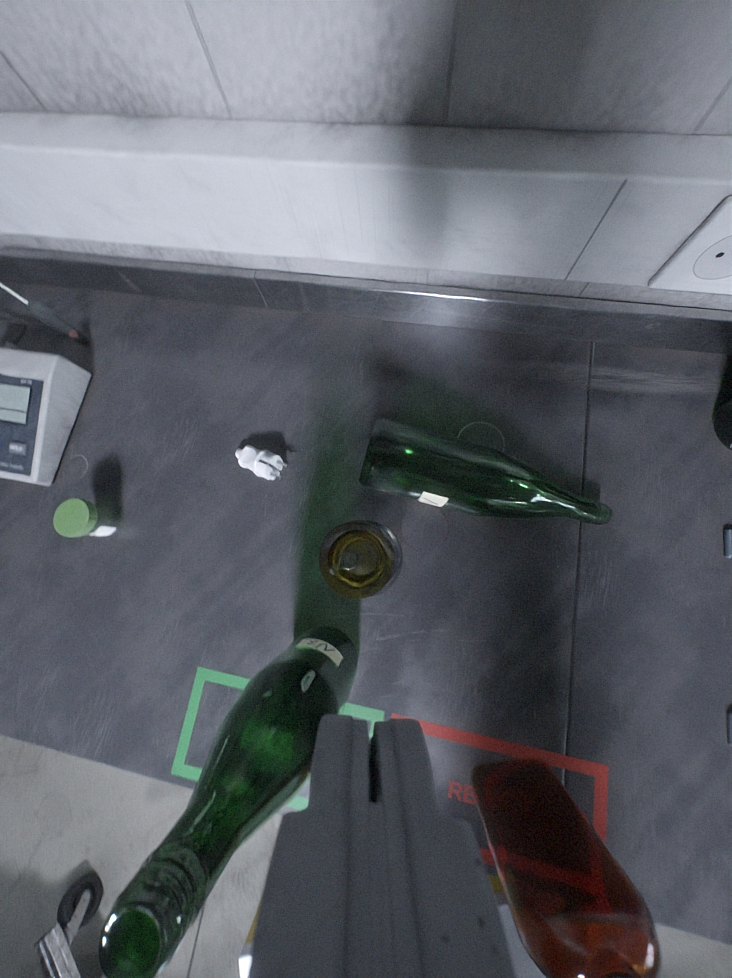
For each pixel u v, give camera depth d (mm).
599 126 269
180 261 493
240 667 426
